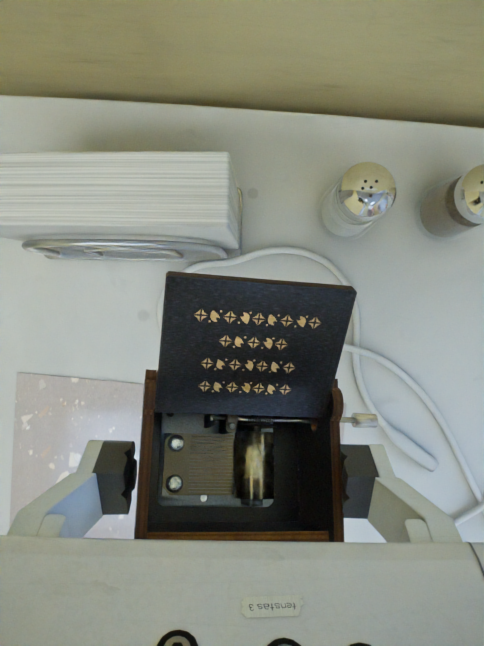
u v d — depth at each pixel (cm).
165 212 25.6
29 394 39.8
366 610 10.6
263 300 14.9
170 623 10.4
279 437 19.9
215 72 36.6
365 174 28.9
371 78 35.2
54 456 40.0
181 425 19.1
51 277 39.2
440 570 11.4
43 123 38.4
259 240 38.1
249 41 31.5
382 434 38.5
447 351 37.8
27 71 38.9
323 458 17.2
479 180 28.7
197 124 37.8
